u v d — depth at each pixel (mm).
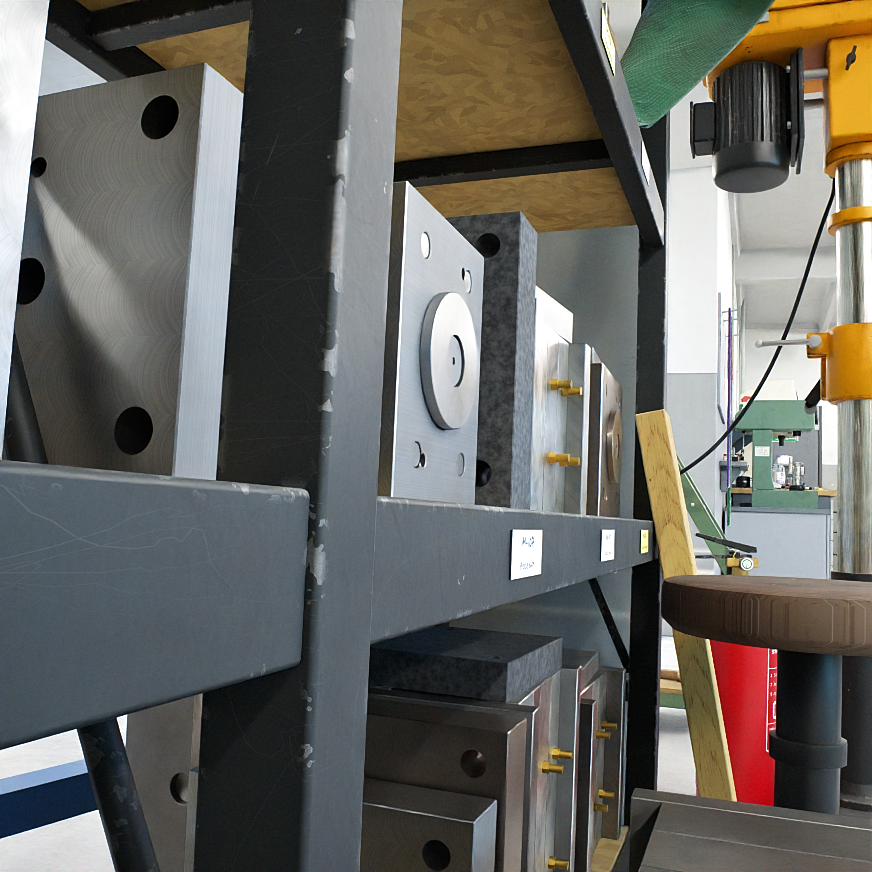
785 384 7006
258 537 251
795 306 1791
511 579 506
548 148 1078
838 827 601
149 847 320
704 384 4330
